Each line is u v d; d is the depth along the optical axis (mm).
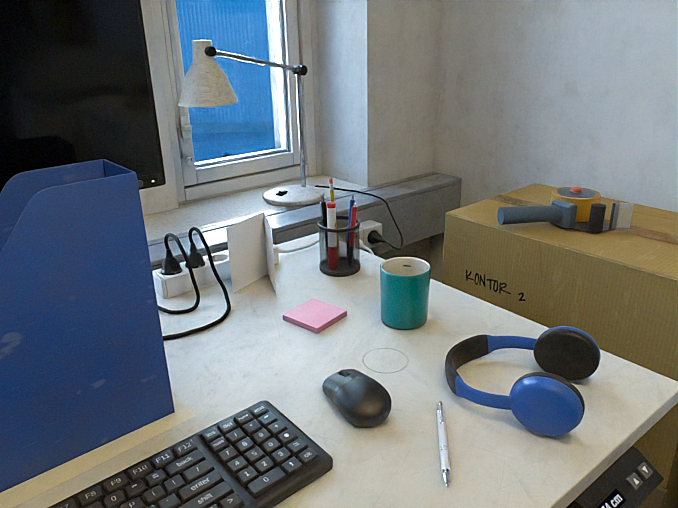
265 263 1093
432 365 796
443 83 1680
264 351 841
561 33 1362
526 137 1508
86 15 664
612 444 640
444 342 853
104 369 631
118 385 648
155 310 653
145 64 722
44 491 593
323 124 1730
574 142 1406
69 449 630
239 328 907
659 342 954
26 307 558
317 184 1684
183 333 884
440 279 1899
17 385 573
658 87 1225
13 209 610
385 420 688
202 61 1235
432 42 1642
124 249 609
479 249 1201
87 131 700
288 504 570
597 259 1000
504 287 1176
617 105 1302
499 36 1495
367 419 661
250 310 964
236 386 760
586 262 1019
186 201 1533
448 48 1633
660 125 1241
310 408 713
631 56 1252
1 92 632
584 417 685
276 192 1537
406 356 819
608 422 675
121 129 726
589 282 1024
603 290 1007
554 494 574
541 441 647
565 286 1064
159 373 680
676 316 921
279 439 631
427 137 1743
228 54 1267
